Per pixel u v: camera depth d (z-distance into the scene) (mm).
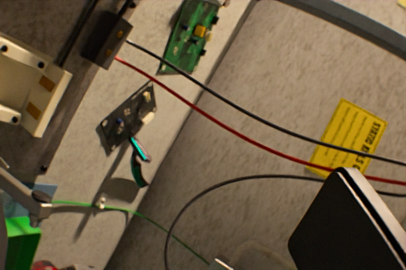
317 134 537
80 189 422
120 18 292
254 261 539
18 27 228
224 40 548
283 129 283
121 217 555
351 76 530
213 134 598
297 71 563
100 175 447
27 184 331
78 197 427
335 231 77
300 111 552
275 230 536
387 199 480
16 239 344
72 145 371
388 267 59
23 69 246
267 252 506
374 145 500
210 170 590
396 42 451
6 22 216
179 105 534
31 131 252
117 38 303
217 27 508
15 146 285
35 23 241
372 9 529
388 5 519
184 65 482
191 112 582
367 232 67
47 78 254
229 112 594
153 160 552
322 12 502
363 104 516
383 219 66
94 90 359
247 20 609
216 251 563
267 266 530
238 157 576
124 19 297
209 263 552
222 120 596
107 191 480
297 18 577
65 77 251
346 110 525
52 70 254
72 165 387
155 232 607
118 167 475
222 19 508
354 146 512
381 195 485
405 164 236
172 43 430
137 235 618
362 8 536
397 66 502
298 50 568
